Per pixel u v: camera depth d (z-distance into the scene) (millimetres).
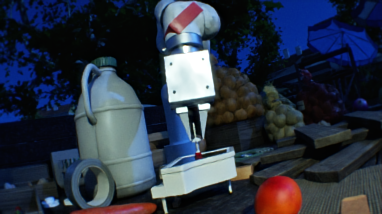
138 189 518
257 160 569
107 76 577
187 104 430
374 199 173
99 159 494
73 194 377
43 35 2413
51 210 436
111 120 514
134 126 551
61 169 761
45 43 2540
